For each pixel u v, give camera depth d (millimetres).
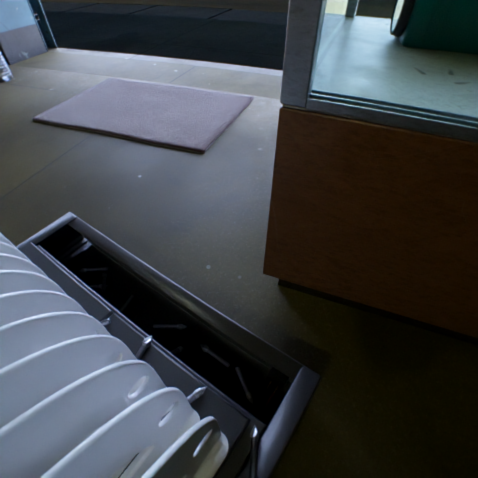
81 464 128
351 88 261
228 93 987
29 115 910
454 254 271
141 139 773
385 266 315
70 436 165
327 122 231
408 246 285
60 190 638
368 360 384
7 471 132
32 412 132
